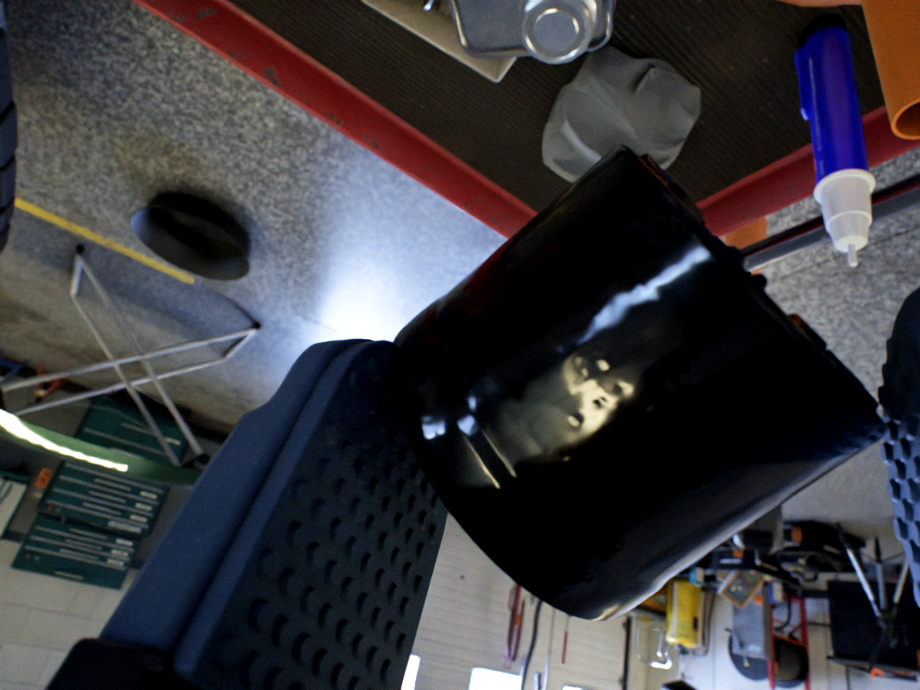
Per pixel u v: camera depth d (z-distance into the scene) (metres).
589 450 0.064
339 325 2.723
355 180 1.805
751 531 3.224
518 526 0.068
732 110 0.377
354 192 1.856
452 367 0.073
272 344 3.079
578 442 0.064
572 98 0.375
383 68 0.401
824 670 5.617
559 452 0.065
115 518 4.002
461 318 0.076
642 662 6.715
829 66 0.295
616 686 6.711
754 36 0.333
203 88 1.594
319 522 0.066
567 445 0.065
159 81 1.603
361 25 0.375
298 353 3.119
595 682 6.554
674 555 0.071
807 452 0.062
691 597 6.190
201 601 0.055
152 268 2.585
